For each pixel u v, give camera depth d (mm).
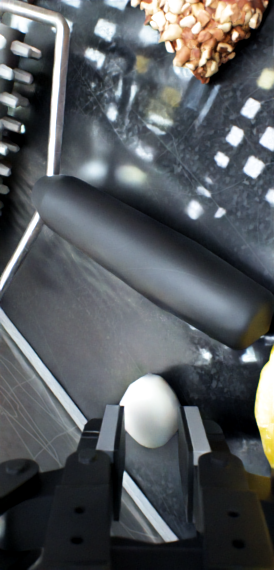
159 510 192
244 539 81
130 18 178
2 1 189
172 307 148
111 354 202
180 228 171
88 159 200
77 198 170
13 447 193
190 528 182
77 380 219
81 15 195
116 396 202
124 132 185
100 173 196
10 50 195
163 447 187
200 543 90
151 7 152
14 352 240
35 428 206
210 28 140
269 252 149
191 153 165
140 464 196
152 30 172
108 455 122
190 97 164
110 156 192
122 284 194
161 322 182
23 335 245
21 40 199
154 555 85
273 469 115
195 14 143
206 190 163
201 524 95
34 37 217
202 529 90
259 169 149
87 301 209
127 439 200
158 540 187
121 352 198
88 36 194
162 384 173
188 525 182
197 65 146
